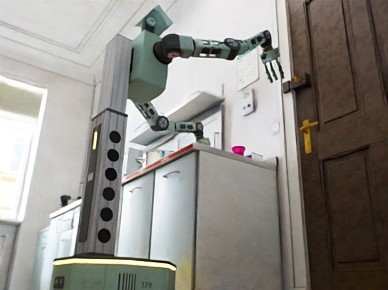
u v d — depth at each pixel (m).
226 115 2.953
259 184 2.234
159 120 2.338
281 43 2.594
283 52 2.556
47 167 5.242
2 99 5.191
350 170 1.957
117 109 1.796
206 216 1.946
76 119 5.692
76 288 1.402
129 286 1.404
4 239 4.782
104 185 1.632
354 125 1.995
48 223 5.040
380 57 1.977
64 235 3.561
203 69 3.404
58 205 5.181
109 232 1.588
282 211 2.262
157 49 1.919
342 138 2.037
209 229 1.933
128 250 2.417
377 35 2.023
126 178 2.652
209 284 1.840
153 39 1.957
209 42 1.969
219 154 2.119
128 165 3.924
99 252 1.538
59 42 5.292
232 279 1.926
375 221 1.796
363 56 2.048
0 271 4.743
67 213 3.643
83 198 1.695
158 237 2.150
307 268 2.027
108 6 4.584
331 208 2.008
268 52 2.216
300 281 2.024
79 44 5.321
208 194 1.994
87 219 1.600
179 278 1.892
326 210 2.019
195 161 2.036
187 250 1.891
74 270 1.426
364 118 1.956
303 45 2.440
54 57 5.613
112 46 1.935
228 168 2.128
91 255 1.503
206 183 2.007
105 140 1.694
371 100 1.947
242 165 2.198
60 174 5.318
